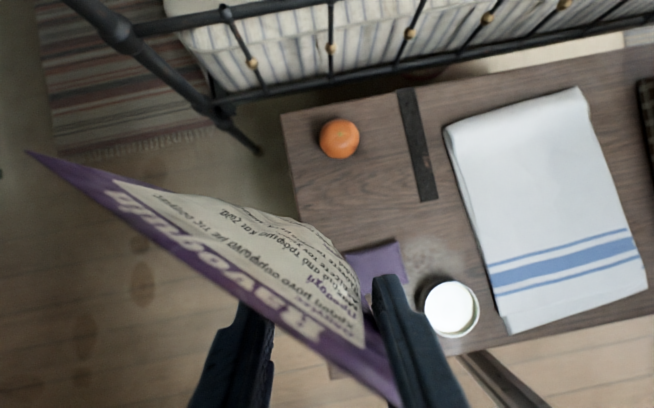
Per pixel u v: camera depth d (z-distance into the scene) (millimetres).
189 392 965
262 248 97
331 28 400
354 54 549
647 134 450
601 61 465
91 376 968
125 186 88
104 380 967
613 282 432
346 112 459
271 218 139
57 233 1000
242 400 73
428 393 71
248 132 1024
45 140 1022
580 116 439
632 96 462
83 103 1027
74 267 992
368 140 456
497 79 463
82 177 74
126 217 65
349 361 56
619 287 431
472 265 443
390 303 102
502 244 436
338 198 450
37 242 998
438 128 458
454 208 449
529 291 433
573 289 432
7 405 961
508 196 444
